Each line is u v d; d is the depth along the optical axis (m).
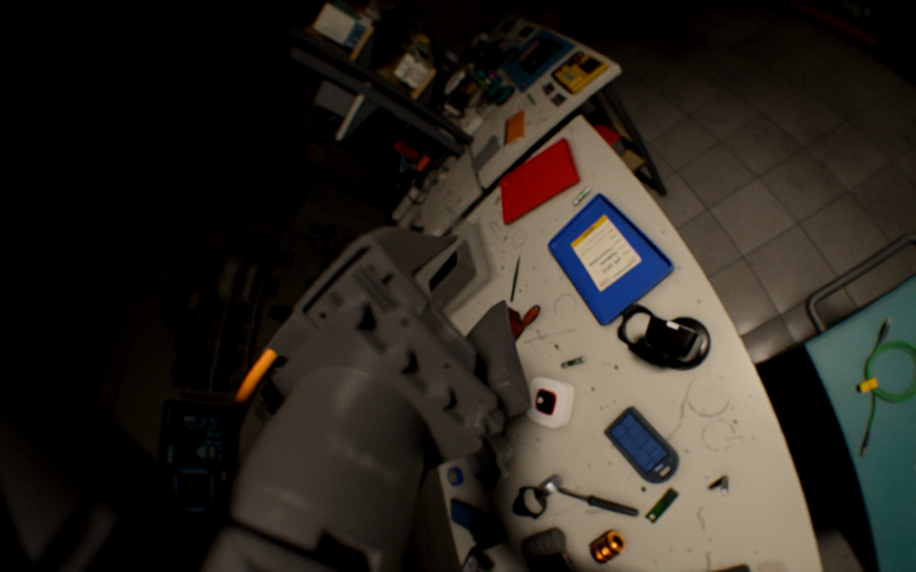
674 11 1.337
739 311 0.987
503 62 1.147
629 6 1.641
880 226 0.606
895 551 0.142
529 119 0.885
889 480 0.186
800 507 0.259
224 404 1.808
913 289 0.205
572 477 0.523
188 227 1.965
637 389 0.479
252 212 2.732
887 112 0.527
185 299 1.556
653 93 1.400
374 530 0.051
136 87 0.581
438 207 1.185
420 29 2.224
